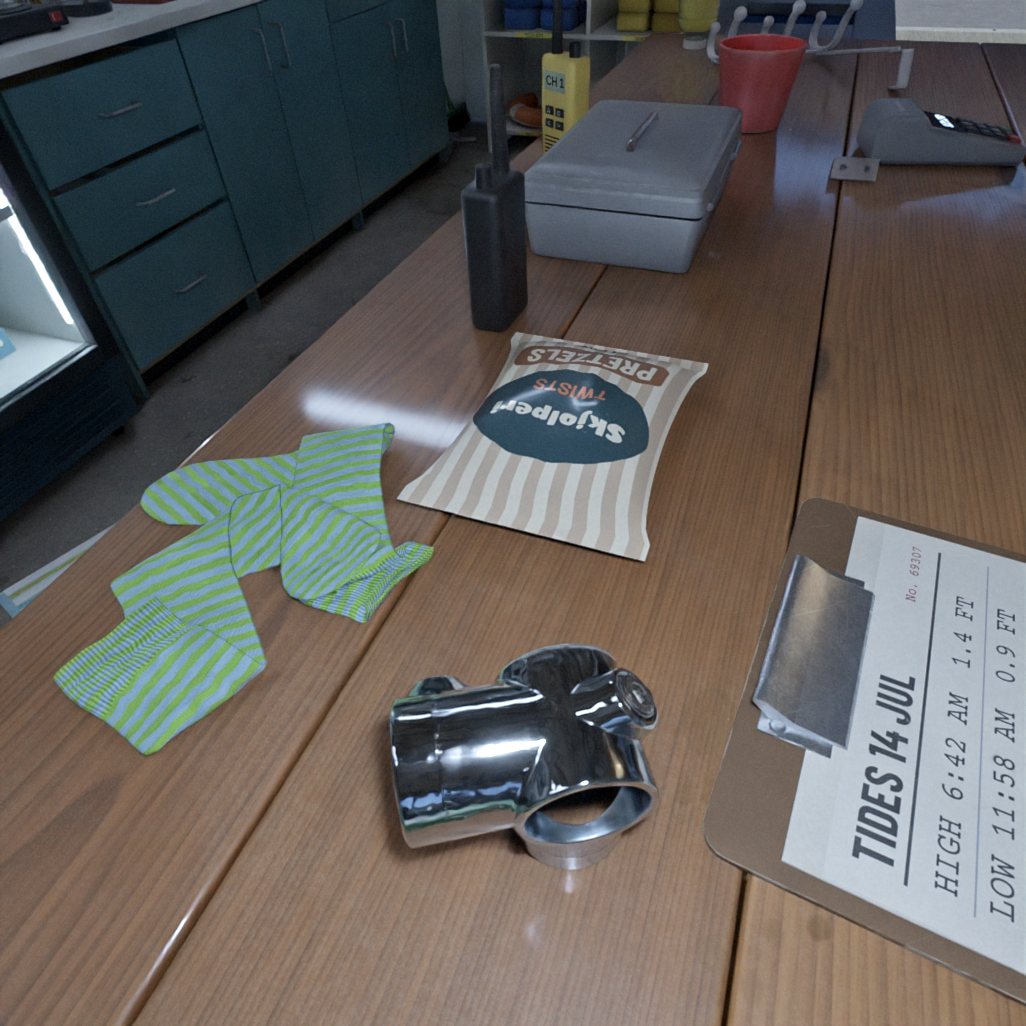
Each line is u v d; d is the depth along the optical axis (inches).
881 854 10.58
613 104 29.43
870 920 10.01
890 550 14.94
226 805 11.75
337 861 11.02
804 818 11.02
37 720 13.07
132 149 74.05
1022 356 20.37
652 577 14.92
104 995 9.86
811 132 35.63
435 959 10.00
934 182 30.19
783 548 15.37
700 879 10.61
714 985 9.64
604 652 9.99
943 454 17.41
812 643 13.09
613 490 15.06
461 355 21.68
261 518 16.44
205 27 78.96
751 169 32.19
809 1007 9.43
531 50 147.14
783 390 19.62
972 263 24.66
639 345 21.64
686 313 22.94
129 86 72.07
